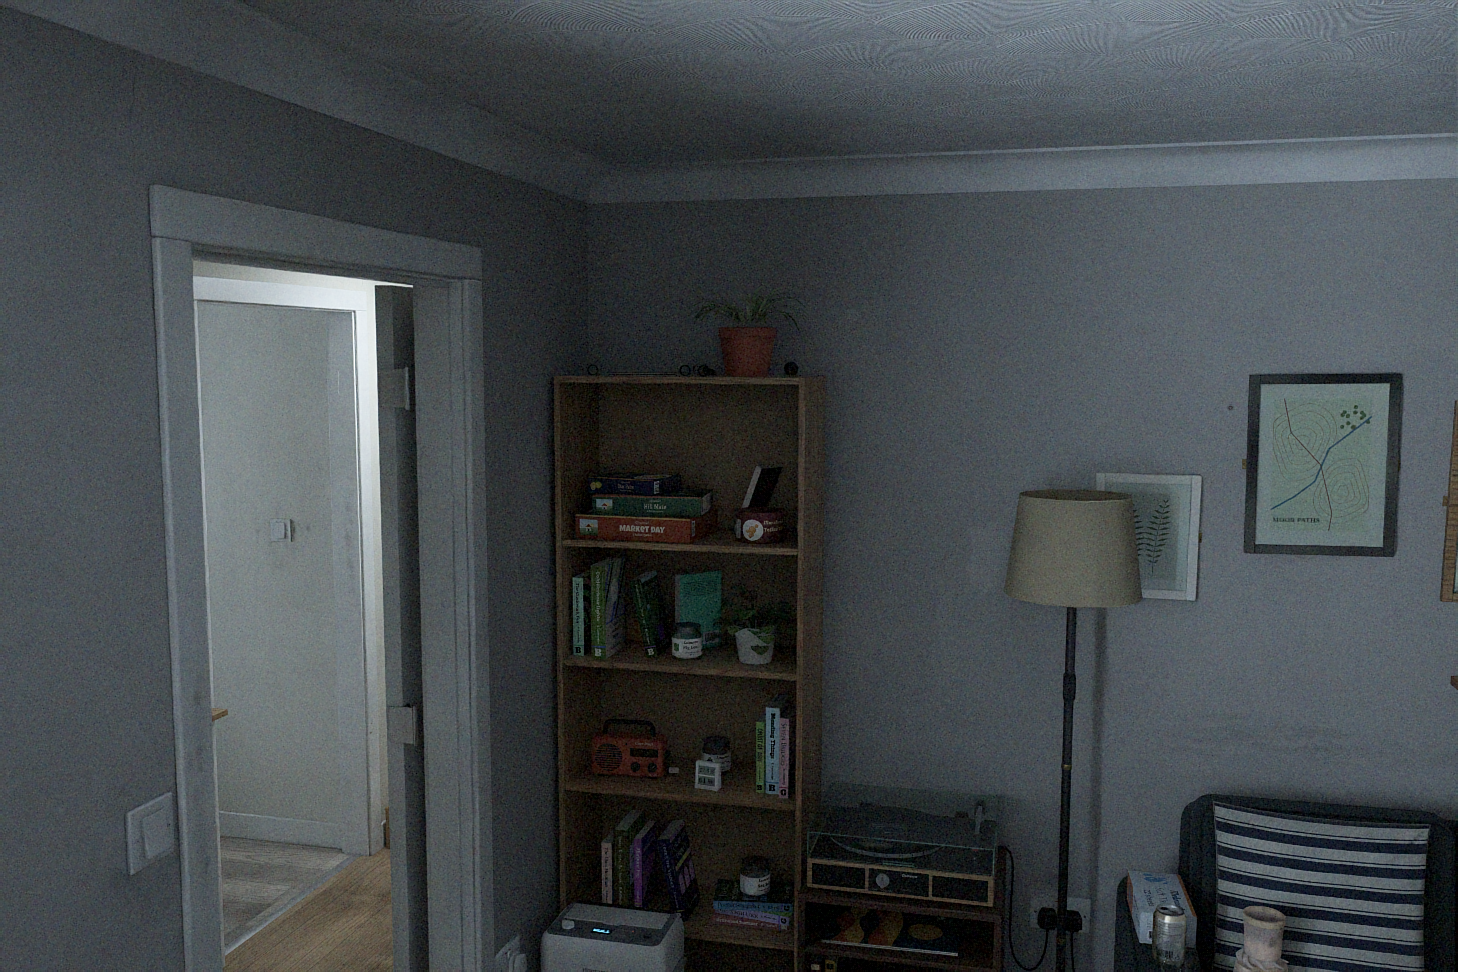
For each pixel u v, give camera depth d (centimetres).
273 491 459.6
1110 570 274.3
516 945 290.8
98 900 160.1
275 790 472.7
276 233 191.1
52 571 151.1
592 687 328.7
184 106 172.0
